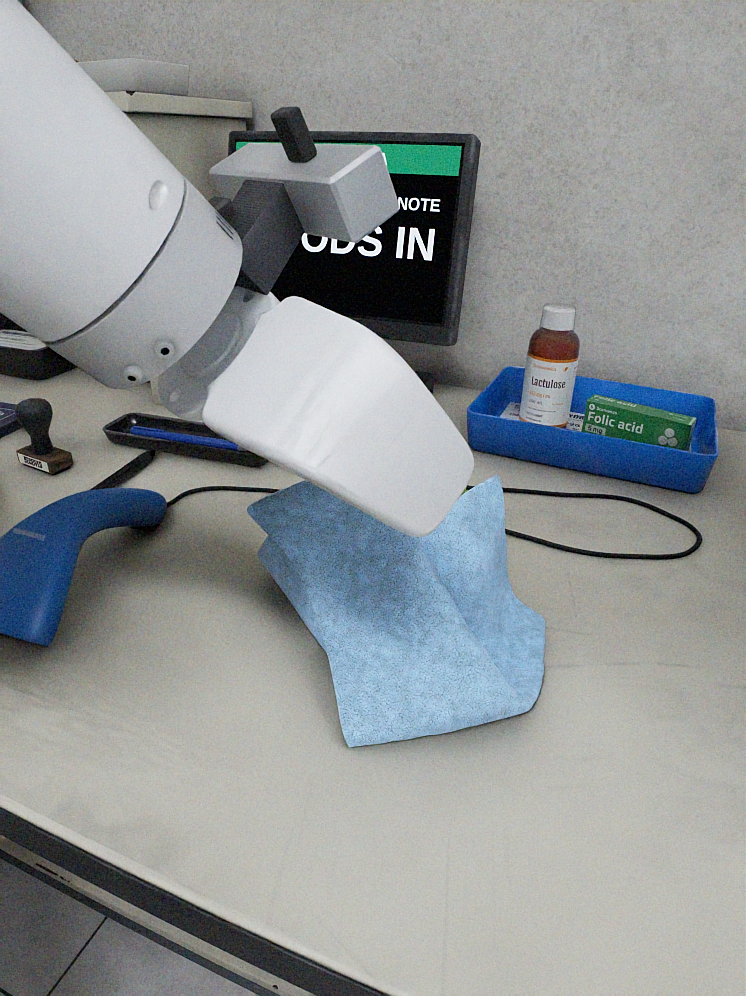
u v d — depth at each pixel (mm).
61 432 702
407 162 668
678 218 683
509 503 583
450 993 242
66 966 1021
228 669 394
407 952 255
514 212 744
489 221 759
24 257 177
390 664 347
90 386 832
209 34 780
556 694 381
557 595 465
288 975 265
